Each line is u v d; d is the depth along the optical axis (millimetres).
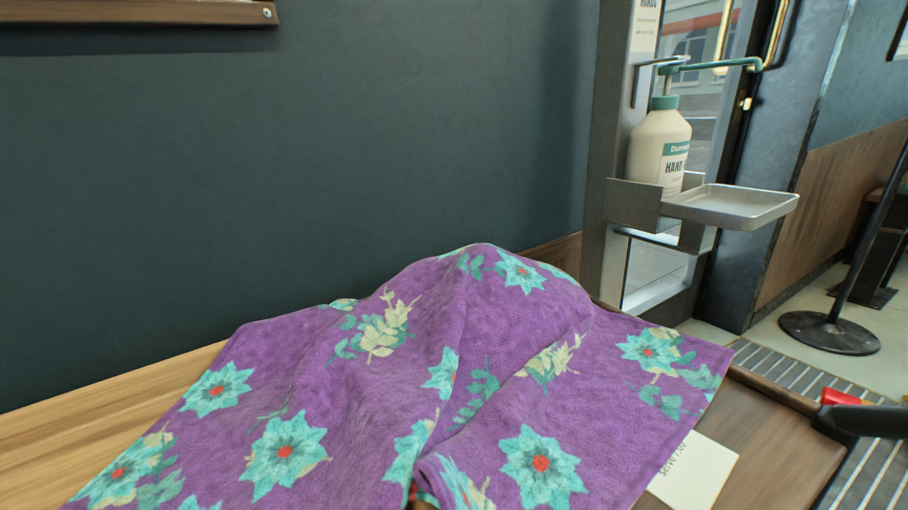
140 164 380
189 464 287
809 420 289
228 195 431
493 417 289
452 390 326
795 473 252
